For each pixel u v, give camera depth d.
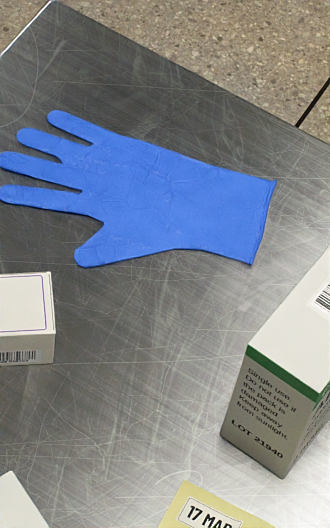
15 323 1.060
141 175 1.201
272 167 1.222
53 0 1.299
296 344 0.958
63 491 1.047
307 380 0.945
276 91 2.429
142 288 1.145
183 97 1.253
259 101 2.413
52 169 1.195
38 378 1.094
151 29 2.476
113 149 1.213
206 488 1.059
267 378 0.972
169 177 1.202
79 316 1.126
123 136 1.223
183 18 2.496
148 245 1.165
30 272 1.143
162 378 1.104
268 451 1.048
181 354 1.117
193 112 1.246
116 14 2.486
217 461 1.071
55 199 1.181
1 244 1.155
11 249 1.153
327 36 2.506
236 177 1.210
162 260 1.161
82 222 1.173
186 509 1.046
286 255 1.175
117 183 1.195
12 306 1.068
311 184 1.216
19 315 1.064
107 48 1.275
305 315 0.971
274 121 1.249
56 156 1.206
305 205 1.204
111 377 1.100
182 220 1.182
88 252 1.155
